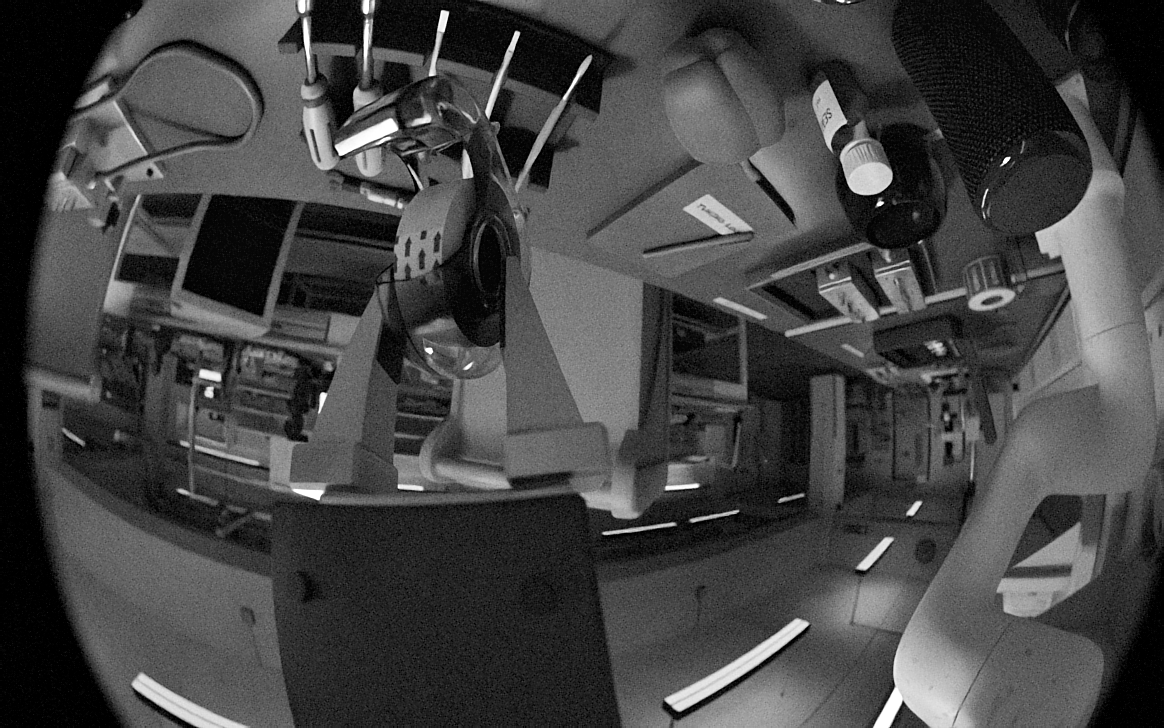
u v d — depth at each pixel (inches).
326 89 5.10
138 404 60.61
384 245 67.71
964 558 4.76
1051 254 4.47
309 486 2.40
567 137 10.11
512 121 9.06
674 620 118.52
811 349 158.54
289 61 4.54
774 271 16.98
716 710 71.11
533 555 2.06
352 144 2.25
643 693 82.35
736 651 102.45
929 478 206.84
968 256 11.08
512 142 9.73
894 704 19.30
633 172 11.75
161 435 74.75
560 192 13.13
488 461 46.19
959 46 2.03
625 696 80.89
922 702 3.16
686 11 5.43
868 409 273.76
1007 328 17.01
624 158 11.04
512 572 1.99
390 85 6.80
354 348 3.24
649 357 46.86
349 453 2.61
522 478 2.84
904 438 236.98
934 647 3.75
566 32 6.25
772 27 5.29
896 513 230.15
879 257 12.52
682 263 17.58
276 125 6.56
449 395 160.86
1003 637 2.17
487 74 5.87
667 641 114.32
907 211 9.10
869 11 3.71
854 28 4.38
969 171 3.10
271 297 34.86
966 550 4.86
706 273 19.46
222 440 108.02
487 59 5.78
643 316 42.85
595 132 9.87
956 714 2.05
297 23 3.14
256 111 5.25
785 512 217.58
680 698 52.94
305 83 4.51
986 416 14.62
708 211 12.90
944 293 16.67
